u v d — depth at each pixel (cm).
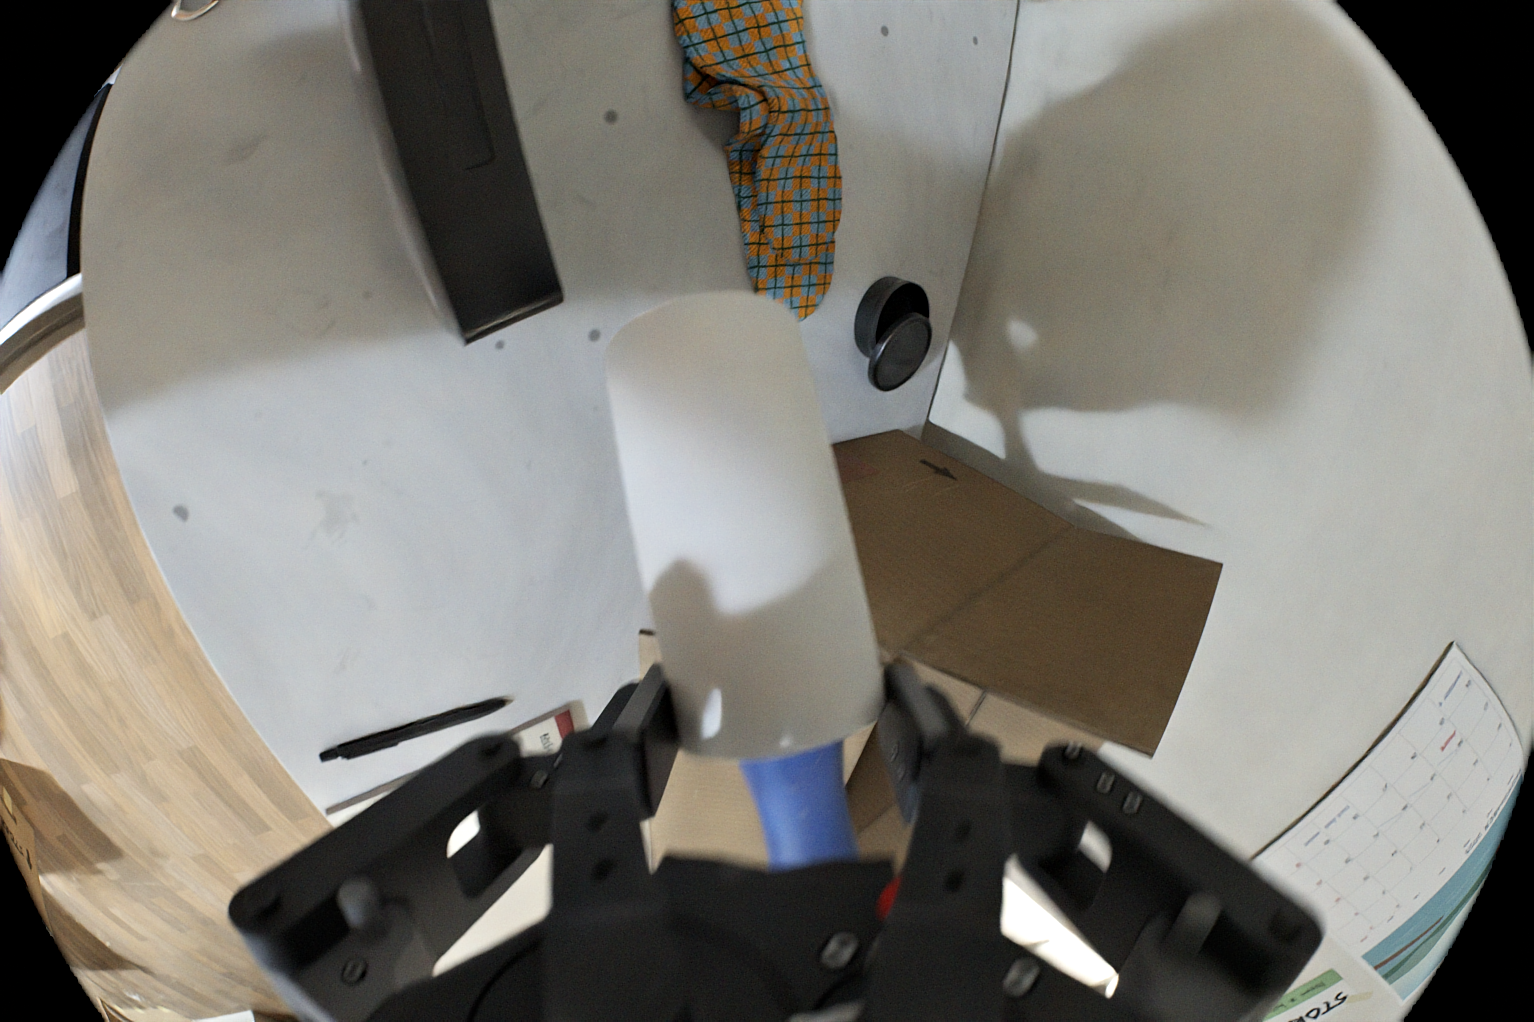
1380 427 20.7
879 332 40.3
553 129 18.8
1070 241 36.4
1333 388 23.3
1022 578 30.1
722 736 10.5
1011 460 47.8
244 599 19.9
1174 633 22.1
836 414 42.6
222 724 78.9
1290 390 26.2
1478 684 13.5
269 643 21.8
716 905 5.4
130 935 60.8
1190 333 31.4
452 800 6.8
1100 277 35.6
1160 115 25.7
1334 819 25.7
